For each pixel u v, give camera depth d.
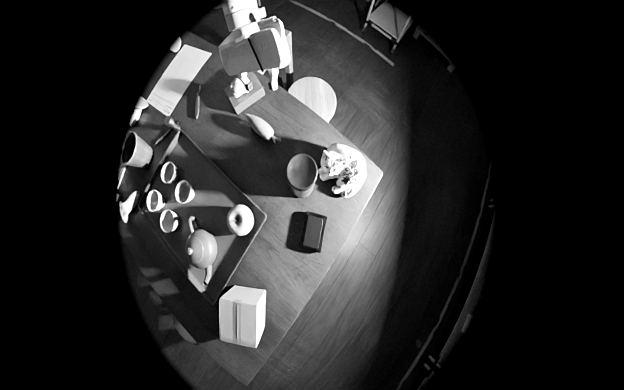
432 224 1.258
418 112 1.356
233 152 0.493
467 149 1.354
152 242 0.455
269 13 1.415
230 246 0.464
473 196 1.307
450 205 1.283
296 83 0.839
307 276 0.468
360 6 1.483
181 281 0.449
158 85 0.510
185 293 0.446
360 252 1.215
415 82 1.393
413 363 1.135
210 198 0.474
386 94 1.355
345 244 1.216
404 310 1.183
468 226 1.274
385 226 1.240
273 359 1.112
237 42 0.302
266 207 0.482
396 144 1.309
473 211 1.291
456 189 1.302
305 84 0.842
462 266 1.234
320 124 0.512
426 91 1.390
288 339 1.134
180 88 0.510
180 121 0.491
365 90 1.347
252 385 1.078
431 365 1.135
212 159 0.489
